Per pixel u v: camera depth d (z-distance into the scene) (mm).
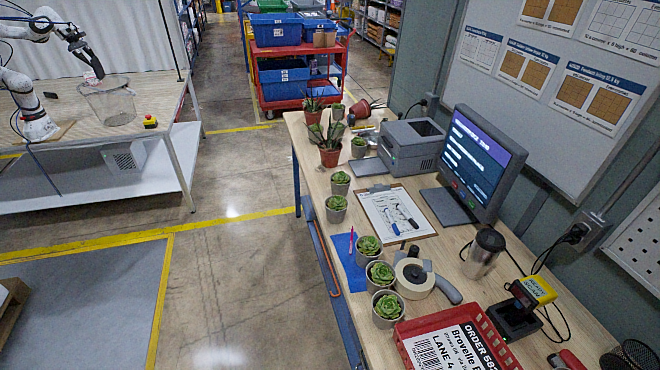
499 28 1033
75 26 1613
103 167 2475
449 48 1329
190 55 5111
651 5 621
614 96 725
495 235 863
